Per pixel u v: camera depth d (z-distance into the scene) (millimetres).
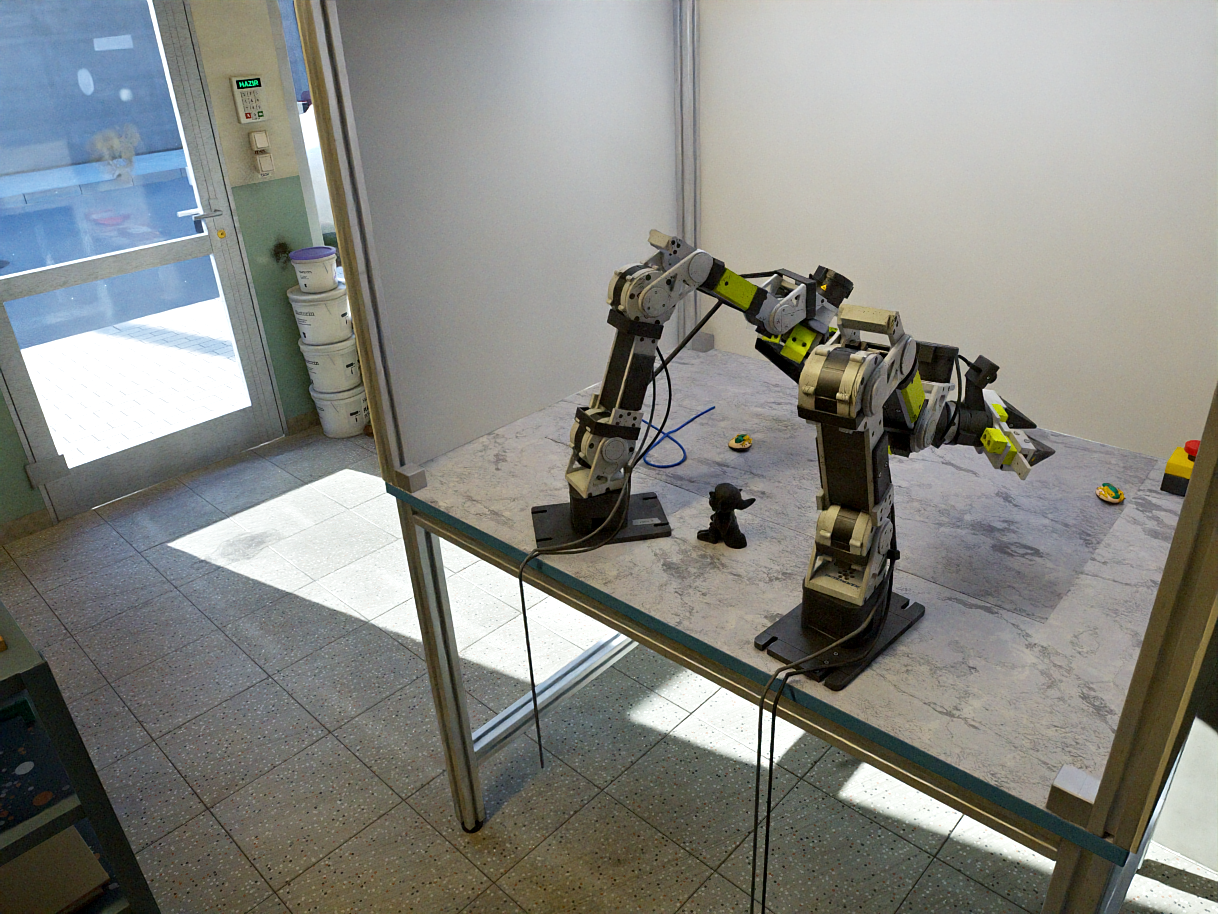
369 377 1466
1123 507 1361
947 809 1945
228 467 3679
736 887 1799
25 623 2745
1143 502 1373
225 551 3076
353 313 1423
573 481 1350
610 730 2219
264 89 3392
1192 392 1428
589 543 1337
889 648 1096
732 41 1760
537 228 1674
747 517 1395
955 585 1204
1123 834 812
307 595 2814
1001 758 926
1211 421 636
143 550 3111
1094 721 966
